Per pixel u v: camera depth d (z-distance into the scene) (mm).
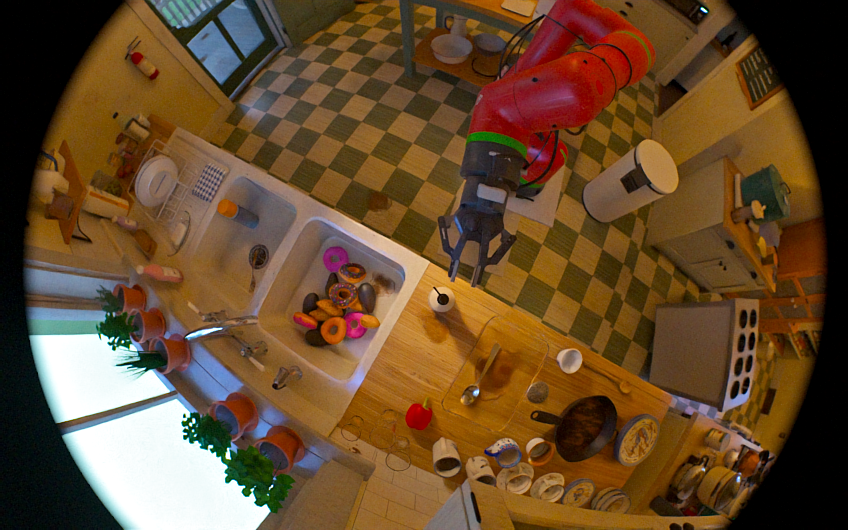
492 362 811
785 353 1486
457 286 849
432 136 1902
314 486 477
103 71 633
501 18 1079
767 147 719
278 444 507
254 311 833
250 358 701
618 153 1912
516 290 1755
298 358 815
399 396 802
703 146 1182
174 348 562
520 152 392
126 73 813
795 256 778
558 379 808
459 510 269
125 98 920
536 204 930
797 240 771
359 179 1854
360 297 976
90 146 825
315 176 1859
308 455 593
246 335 822
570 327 1721
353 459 594
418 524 487
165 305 649
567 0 405
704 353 1059
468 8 1101
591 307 1739
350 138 1901
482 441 780
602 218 1752
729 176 1013
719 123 1016
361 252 1055
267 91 1987
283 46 2076
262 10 1563
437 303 707
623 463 705
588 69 263
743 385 841
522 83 321
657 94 2050
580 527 252
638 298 1746
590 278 1767
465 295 845
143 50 825
